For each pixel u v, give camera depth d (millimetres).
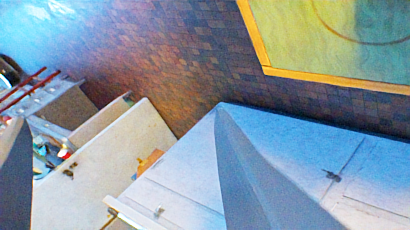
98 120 3008
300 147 1749
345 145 1673
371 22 323
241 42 1800
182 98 2699
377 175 1503
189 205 1687
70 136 2869
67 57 3468
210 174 1794
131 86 3100
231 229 116
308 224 82
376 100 1580
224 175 118
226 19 1731
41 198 2631
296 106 1953
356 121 1765
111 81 3286
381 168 1523
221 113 119
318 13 349
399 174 1475
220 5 1679
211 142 1979
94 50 2953
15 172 102
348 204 1450
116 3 2191
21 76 5279
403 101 1497
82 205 2896
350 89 1619
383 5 304
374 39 335
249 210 96
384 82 370
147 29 2219
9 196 98
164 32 2134
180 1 1824
